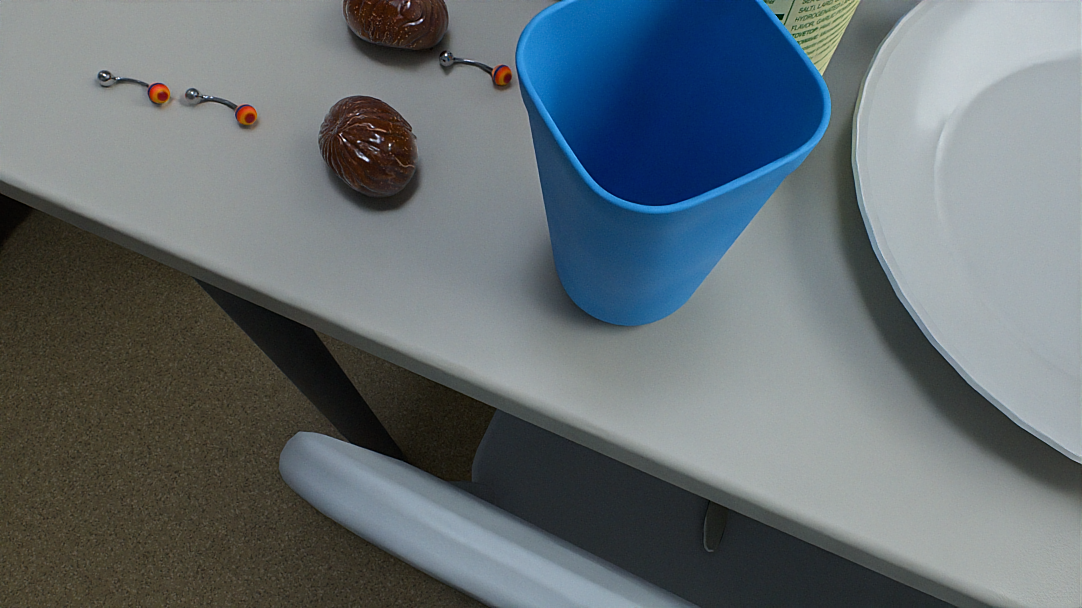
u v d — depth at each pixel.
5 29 0.312
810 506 0.244
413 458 0.990
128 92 0.301
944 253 0.268
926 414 0.255
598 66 0.216
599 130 0.241
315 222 0.280
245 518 0.960
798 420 0.254
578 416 0.254
